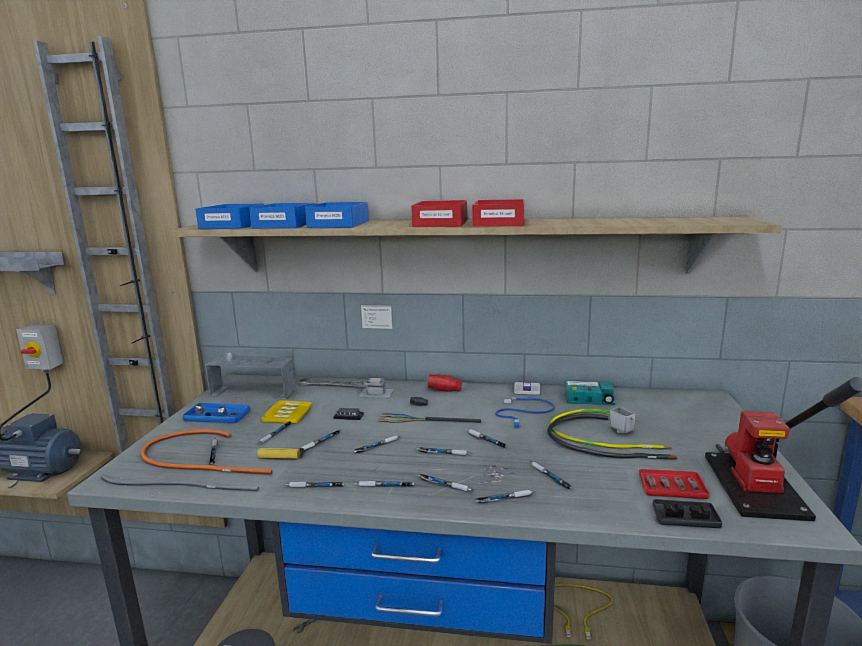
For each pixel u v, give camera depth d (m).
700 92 1.519
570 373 1.801
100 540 1.343
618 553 1.962
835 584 1.087
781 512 1.122
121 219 1.815
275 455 1.396
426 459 1.383
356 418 1.601
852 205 1.541
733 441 1.302
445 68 1.598
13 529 2.369
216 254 1.869
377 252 1.783
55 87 1.750
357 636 1.744
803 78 1.474
